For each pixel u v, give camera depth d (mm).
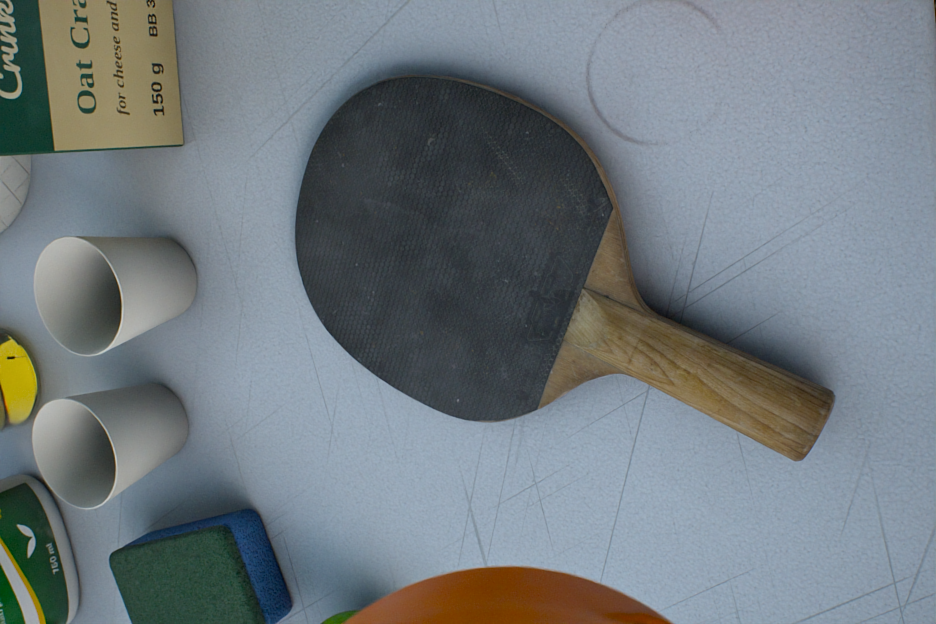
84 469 518
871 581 377
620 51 381
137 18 458
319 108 451
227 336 506
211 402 521
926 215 343
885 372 359
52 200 546
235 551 496
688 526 408
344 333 460
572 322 396
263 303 490
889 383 359
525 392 415
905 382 357
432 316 432
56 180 542
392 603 110
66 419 512
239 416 513
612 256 383
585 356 398
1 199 541
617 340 378
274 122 465
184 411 529
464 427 450
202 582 506
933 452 357
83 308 496
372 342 452
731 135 368
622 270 382
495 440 443
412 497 471
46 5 411
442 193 417
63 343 475
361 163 436
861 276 357
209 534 496
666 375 370
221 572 498
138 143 464
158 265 479
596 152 394
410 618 70
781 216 365
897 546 370
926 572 367
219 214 492
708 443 396
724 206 374
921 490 362
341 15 436
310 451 495
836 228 357
